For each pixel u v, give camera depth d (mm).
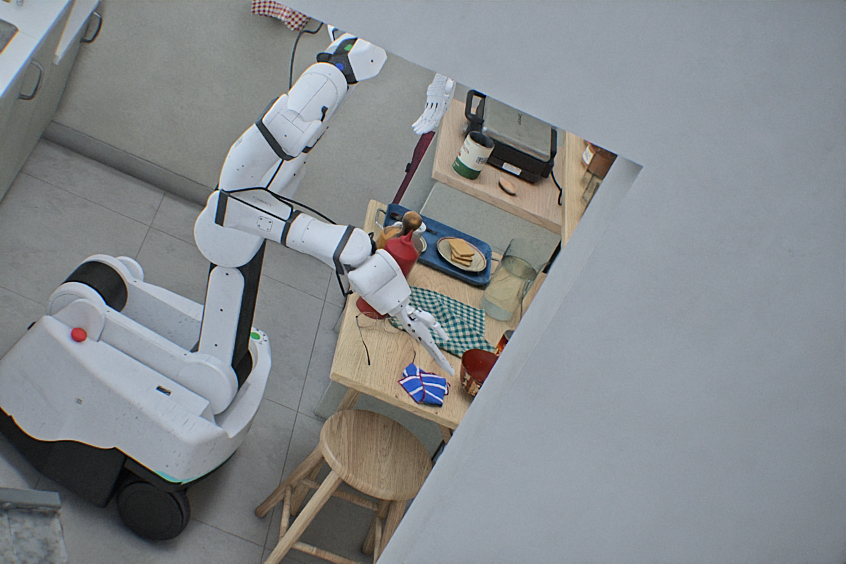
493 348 3955
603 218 1860
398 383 3696
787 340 1884
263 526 4272
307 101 3412
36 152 5201
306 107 3407
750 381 1918
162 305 4098
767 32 1689
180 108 5192
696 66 1717
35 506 2889
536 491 2030
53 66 4593
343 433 3974
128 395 3865
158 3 5009
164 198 5306
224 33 5043
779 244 1819
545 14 1703
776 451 1967
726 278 1848
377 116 5147
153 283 4913
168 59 5106
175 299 4236
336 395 4699
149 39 5075
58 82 4916
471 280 4152
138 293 4101
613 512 2037
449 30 1722
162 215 5223
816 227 1804
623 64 1724
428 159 4772
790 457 1970
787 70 1710
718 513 2024
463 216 4359
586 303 1882
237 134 5224
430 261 4133
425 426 4728
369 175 5259
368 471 3899
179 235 5174
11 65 3774
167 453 3865
